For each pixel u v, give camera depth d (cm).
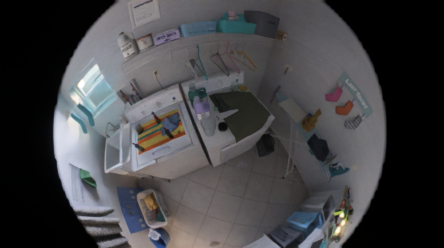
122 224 47.3
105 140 89.2
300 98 107.6
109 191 61.3
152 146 77.6
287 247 58.0
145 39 36.3
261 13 41.4
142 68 67.7
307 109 103.2
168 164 86.4
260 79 161.2
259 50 106.8
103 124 76.3
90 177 36.4
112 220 29.4
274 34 63.6
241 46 94.9
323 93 71.3
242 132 84.4
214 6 43.3
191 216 117.3
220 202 130.9
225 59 104.9
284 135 165.9
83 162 34.9
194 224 110.5
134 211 82.4
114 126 86.1
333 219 29.1
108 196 55.0
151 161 71.1
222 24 48.9
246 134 84.8
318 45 44.8
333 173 60.6
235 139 83.2
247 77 145.7
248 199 132.4
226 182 146.7
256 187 141.6
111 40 23.8
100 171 60.5
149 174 86.1
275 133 187.2
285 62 101.2
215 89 108.7
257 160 163.8
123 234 36.0
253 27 55.4
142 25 32.9
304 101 103.2
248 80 152.4
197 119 89.3
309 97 93.2
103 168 68.3
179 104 101.6
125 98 73.6
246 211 122.6
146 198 105.3
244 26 53.3
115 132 89.7
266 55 117.7
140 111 84.9
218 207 126.8
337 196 58.7
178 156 81.9
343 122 55.0
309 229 64.3
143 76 75.0
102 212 24.7
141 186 132.5
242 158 165.9
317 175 106.2
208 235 101.3
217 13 51.3
